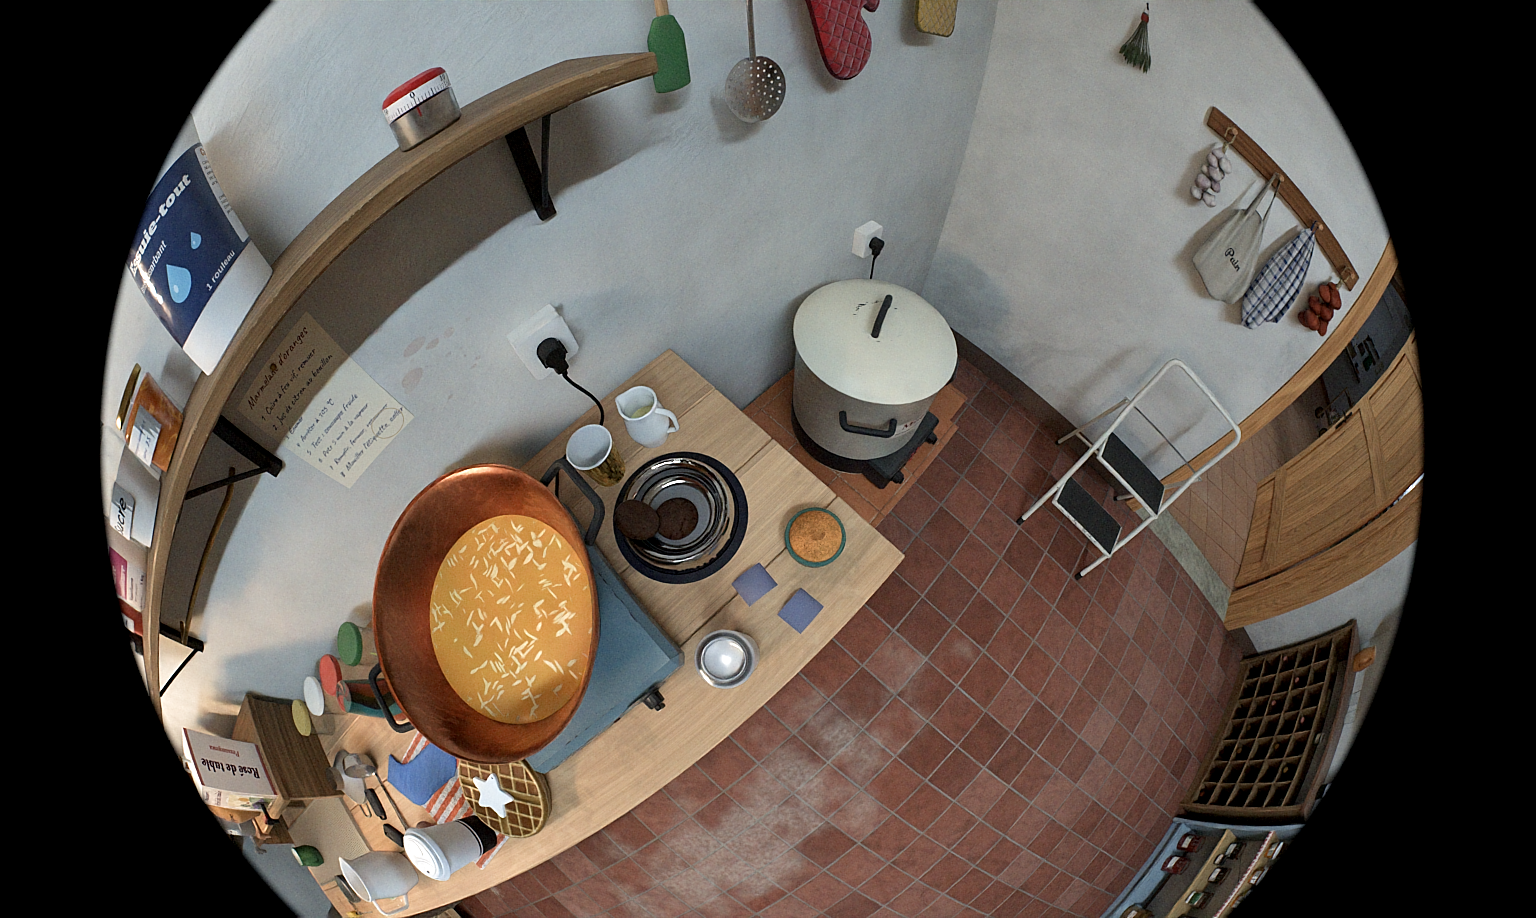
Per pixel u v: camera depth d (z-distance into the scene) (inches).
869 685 47.82
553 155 14.76
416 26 5.06
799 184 28.66
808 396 36.06
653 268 24.97
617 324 26.03
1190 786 26.06
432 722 11.82
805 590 22.45
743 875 34.57
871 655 49.80
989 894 28.01
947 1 17.02
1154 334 37.46
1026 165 37.98
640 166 18.73
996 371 67.49
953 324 68.63
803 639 21.17
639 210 20.93
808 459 44.39
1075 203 36.25
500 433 23.87
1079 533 55.25
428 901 8.49
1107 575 51.31
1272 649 27.47
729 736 45.29
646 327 28.31
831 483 43.04
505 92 8.78
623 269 23.24
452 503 17.68
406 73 6.51
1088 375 51.37
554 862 33.35
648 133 17.41
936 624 51.06
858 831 37.56
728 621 21.76
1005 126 35.92
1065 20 17.89
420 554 16.82
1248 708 26.18
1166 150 20.78
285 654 13.12
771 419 46.82
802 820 38.98
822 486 25.34
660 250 24.31
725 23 14.18
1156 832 23.60
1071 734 40.10
